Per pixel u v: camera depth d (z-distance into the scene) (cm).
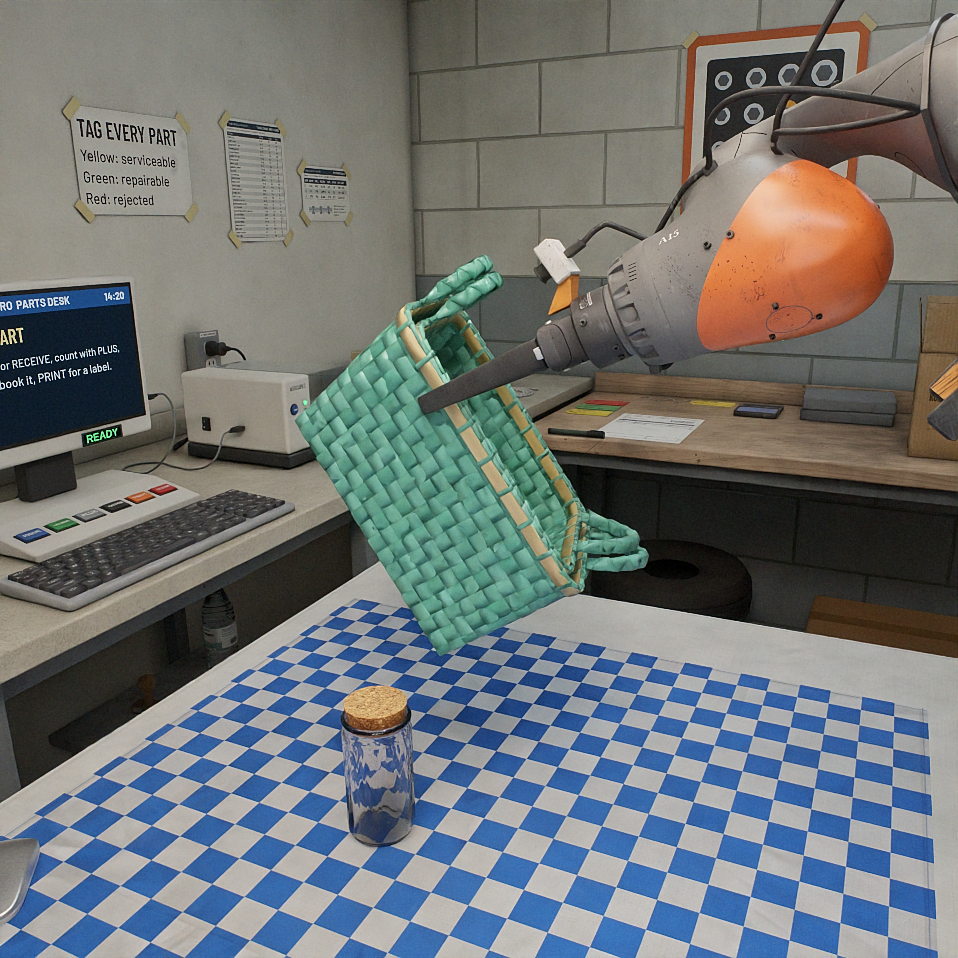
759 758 96.8
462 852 82.7
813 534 248.2
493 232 267.4
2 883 76.4
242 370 172.2
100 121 168.6
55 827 86.7
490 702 109.1
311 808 89.3
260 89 208.2
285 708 108.2
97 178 169.5
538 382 257.3
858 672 115.4
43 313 130.3
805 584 252.9
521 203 261.1
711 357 248.0
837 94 53.7
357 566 166.5
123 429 146.8
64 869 80.9
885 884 77.8
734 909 75.3
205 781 93.9
